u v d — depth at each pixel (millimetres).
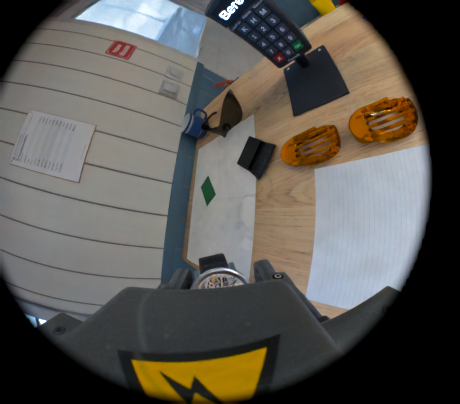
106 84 498
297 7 902
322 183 206
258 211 311
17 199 287
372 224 127
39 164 342
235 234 351
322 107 220
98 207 443
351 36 149
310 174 228
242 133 411
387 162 121
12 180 282
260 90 376
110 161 485
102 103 486
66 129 402
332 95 197
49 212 350
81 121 434
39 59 327
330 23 183
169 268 523
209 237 436
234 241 348
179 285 80
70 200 396
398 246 88
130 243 478
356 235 143
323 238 184
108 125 493
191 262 489
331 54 196
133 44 573
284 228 249
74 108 427
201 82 751
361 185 152
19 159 298
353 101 168
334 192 186
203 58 904
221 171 460
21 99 300
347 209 164
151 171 558
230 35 1190
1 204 244
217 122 547
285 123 292
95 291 376
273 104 329
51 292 288
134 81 562
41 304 249
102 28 487
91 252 403
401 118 100
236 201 376
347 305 116
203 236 464
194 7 998
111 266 427
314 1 679
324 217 192
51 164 366
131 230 488
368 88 142
